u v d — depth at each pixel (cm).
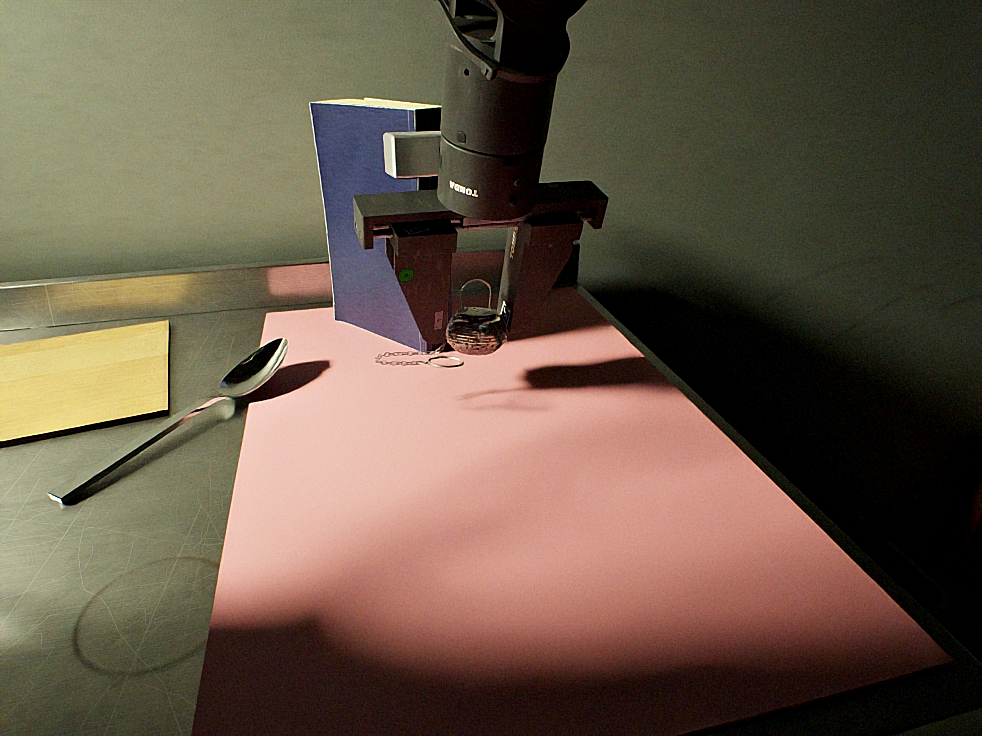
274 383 45.7
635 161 65.3
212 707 23.3
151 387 45.0
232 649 25.6
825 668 24.7
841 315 80.5
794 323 79.3
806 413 86.6
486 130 31.8
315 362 48.7
